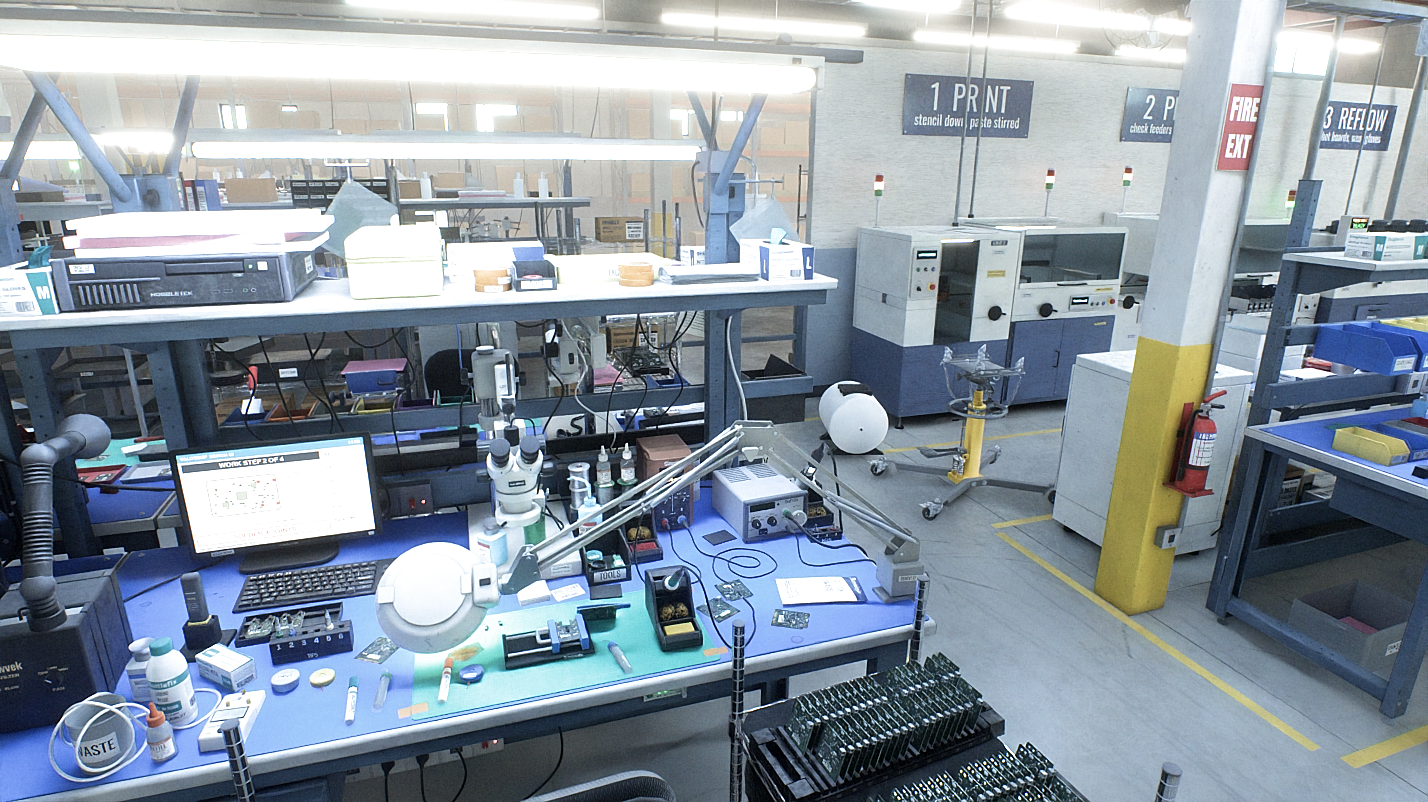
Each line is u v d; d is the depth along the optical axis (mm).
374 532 1982
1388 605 3051
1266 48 2631
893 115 5813
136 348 1725
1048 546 3839
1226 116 2650
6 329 1439
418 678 1480
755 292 1921
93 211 4019
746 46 1628
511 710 1405
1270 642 3056
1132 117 6511
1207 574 3575
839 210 5890
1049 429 5556
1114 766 2419
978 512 4214
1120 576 3263
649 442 2123
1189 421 2921
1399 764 2413
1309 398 3005
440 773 2374
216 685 1452
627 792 1066
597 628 1648
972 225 5860
